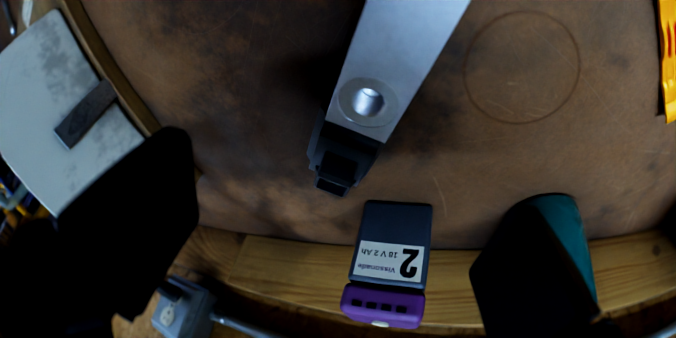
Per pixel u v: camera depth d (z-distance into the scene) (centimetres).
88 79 16.2
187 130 23.4
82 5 13.2
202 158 26.5
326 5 12.2
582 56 9.7
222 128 21.8
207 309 31.5
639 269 15.0
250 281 33.8
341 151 12.0
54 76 12.5
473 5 10.3
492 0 9.8
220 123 21.3
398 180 21.3
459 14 6.1
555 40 9.9
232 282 34.5
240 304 33.8
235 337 29.9
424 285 17.9
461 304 23.4
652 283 12.7
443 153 17.9
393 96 8.7
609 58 8.9
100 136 17.9
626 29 7.2
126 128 20.7
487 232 24.1
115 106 19.4
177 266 42.9
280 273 33.4
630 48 7.8
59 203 13.3
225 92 18.4
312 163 13.1
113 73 18.1
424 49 7.2
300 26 13.4
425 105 15.4
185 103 20.4
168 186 5.2
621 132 11.6
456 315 22.7
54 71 12.4
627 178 13.8
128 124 20.9
